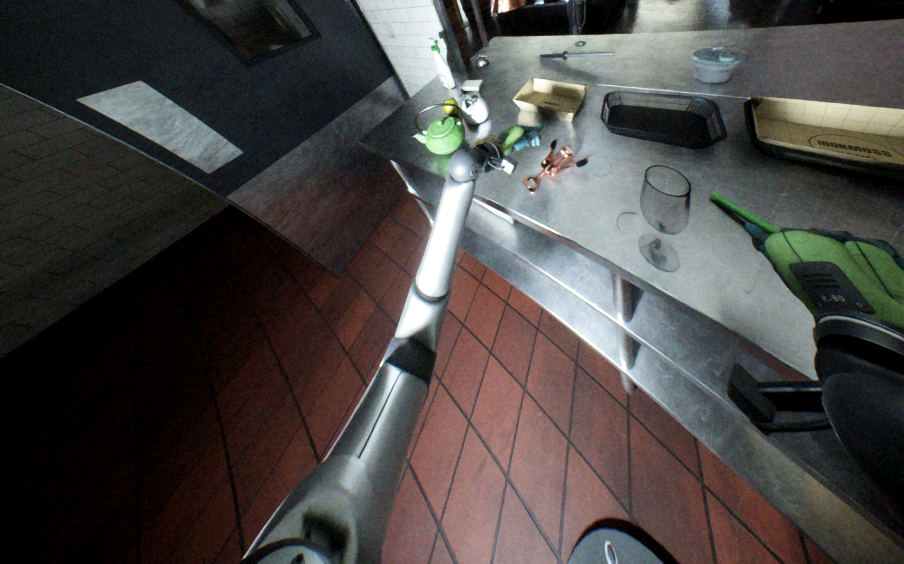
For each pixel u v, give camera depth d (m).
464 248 1.273
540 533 0.915
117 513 1.257
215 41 1.089
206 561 1.095
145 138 0.987
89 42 0.912
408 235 1.677
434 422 1.093
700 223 0.536
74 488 1.360
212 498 1.180
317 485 0.247
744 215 0.518
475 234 1.311
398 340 0.471
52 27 0.878
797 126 0.663
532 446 1.001
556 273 0.826
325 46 1.408
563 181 0.666
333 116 1.460
